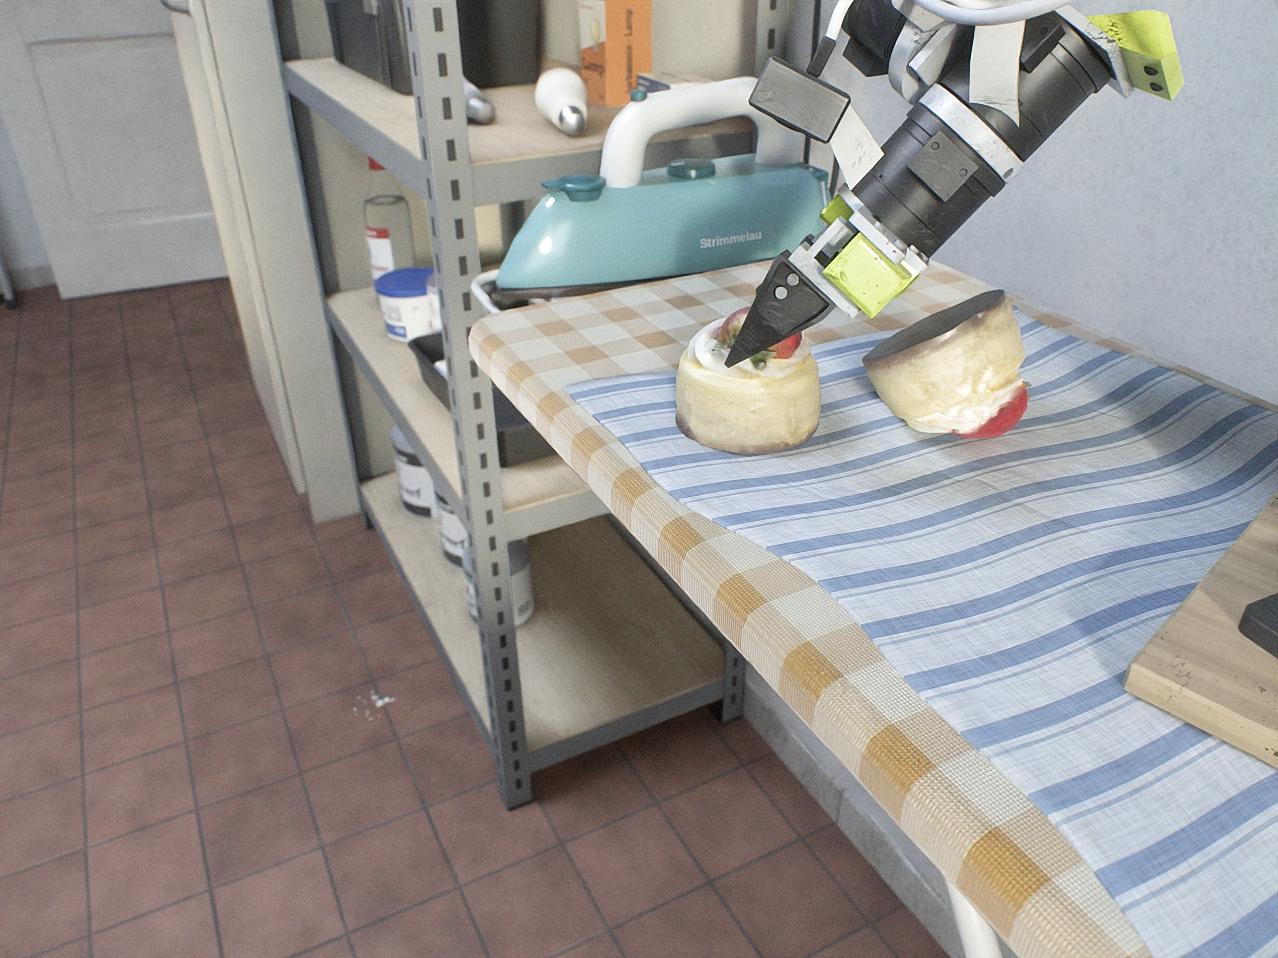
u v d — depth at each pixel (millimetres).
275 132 1636
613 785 1422
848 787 1318
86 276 3168
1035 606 389
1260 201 635
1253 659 339
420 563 1732
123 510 2073
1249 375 673
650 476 480
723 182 757
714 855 1316
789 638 377
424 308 1547
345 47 1448
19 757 1470
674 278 727
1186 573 406
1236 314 670
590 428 524
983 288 705
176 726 1527
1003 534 433
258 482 2169
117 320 3022
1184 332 710
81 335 2921
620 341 626
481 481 1097
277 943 1206
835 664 363
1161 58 380
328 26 1598
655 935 1214
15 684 1610
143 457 2271
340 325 1659
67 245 3102
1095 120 731
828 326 645
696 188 749
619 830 1353
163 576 1869
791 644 375
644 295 697
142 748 1487
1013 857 289
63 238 3087
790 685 370
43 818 1371
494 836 1346
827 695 353
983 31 404
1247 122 630
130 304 3142
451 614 1609
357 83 1350
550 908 1248
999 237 845
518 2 1257
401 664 1651
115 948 1198
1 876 1287
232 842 1337
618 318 660
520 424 1188
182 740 1502
